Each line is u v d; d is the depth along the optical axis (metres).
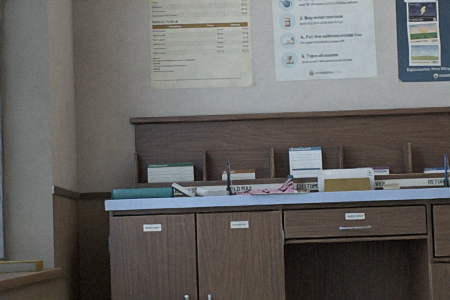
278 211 4.627
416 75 5.212
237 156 5.172
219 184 5.042
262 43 5.222
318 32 5.224
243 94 5.205
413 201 4.651
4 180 4.373
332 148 5.176
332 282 5.132
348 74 5.211
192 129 5.181
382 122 5.185
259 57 5.217
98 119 5.195
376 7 5.235
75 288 4.963
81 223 5.160
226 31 5.224
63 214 4.665
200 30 5.224
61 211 4.608
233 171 5.046
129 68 5.212
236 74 5.210
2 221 4.312
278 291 4.604
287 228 4.623
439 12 5.233
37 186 4.372
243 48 5.219
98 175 5.176
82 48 5.218
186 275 4.608
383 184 4.659
